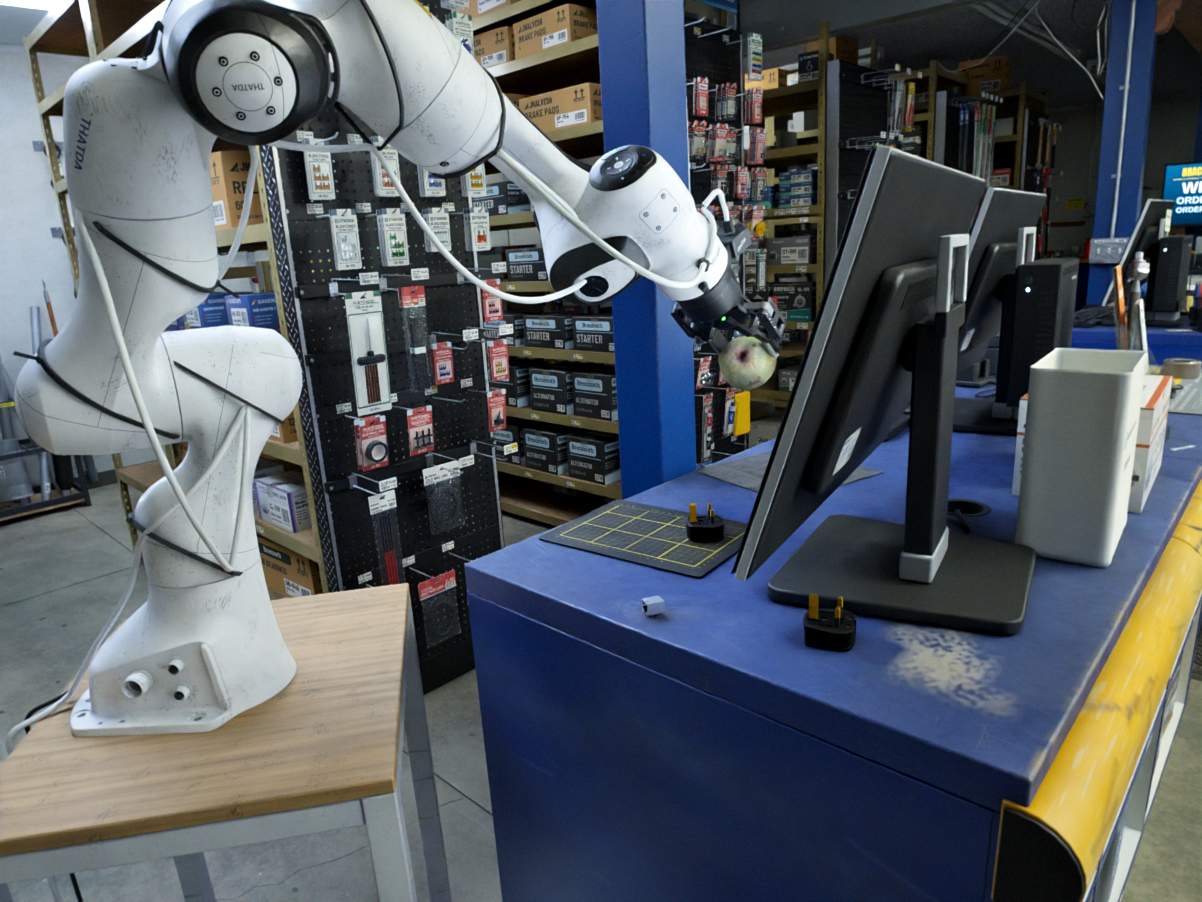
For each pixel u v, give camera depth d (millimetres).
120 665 768
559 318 3520
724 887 739
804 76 4088
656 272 864
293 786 674
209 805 655
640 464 1224
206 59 530
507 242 7447
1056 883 503
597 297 853
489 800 1990
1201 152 5310
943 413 737
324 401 2101
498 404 2357
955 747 545
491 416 2349
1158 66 7227
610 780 825
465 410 2453
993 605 713
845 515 965
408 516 2352
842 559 836
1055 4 5019
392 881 704
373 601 1035
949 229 810
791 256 4267
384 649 906
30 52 3230
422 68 637
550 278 850
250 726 767
